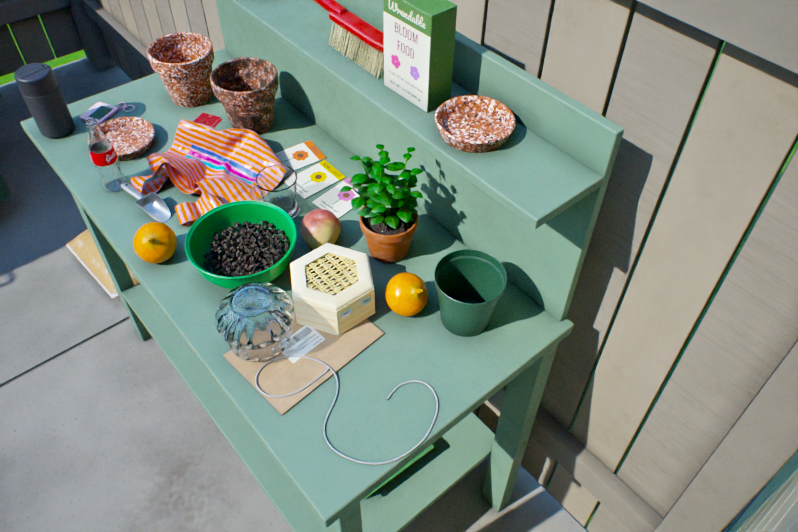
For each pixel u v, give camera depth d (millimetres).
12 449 1972
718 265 1053
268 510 1871
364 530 1582
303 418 1115
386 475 1061
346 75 1175
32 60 3259
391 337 1233
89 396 2099
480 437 1755
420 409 1133
